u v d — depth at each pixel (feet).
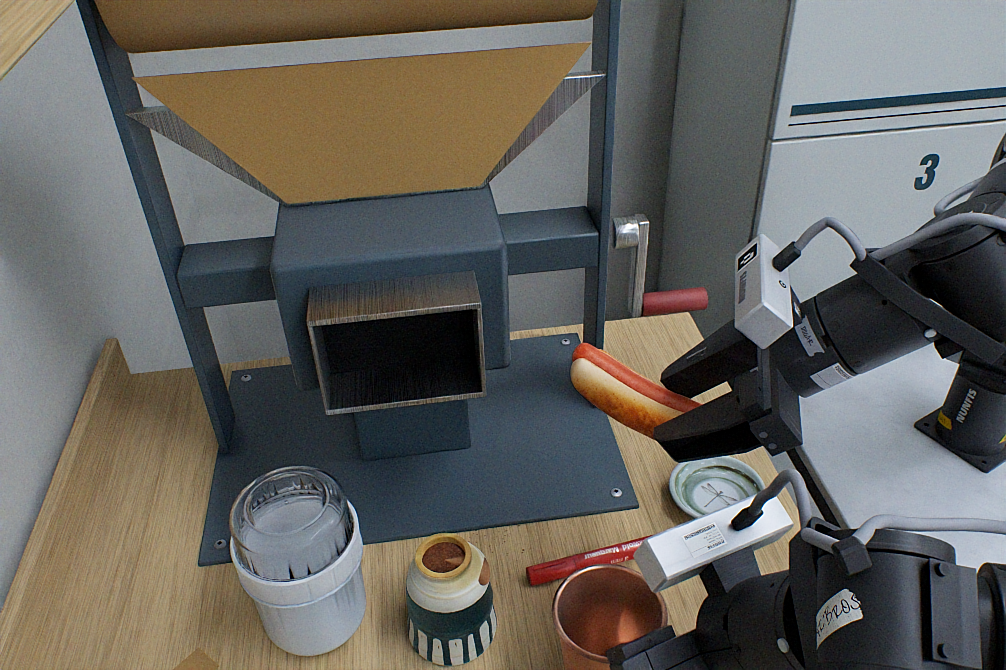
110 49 2.263
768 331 1.657
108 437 3.175
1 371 2.602
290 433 3.166
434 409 2.936
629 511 2.843
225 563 2.720
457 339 2.522
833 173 4.100
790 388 1.776
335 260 2.315
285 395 3.341
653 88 5.219
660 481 2.946
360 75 2.338
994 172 1.763
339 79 2.337
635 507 2.841
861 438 3.093
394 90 2.377
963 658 1.113
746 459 3.018
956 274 1.581
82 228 3.371
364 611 2.477
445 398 2.438
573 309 6.132
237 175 2.469
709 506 2.813
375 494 2.911
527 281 5.930
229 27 2.151
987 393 2.844
